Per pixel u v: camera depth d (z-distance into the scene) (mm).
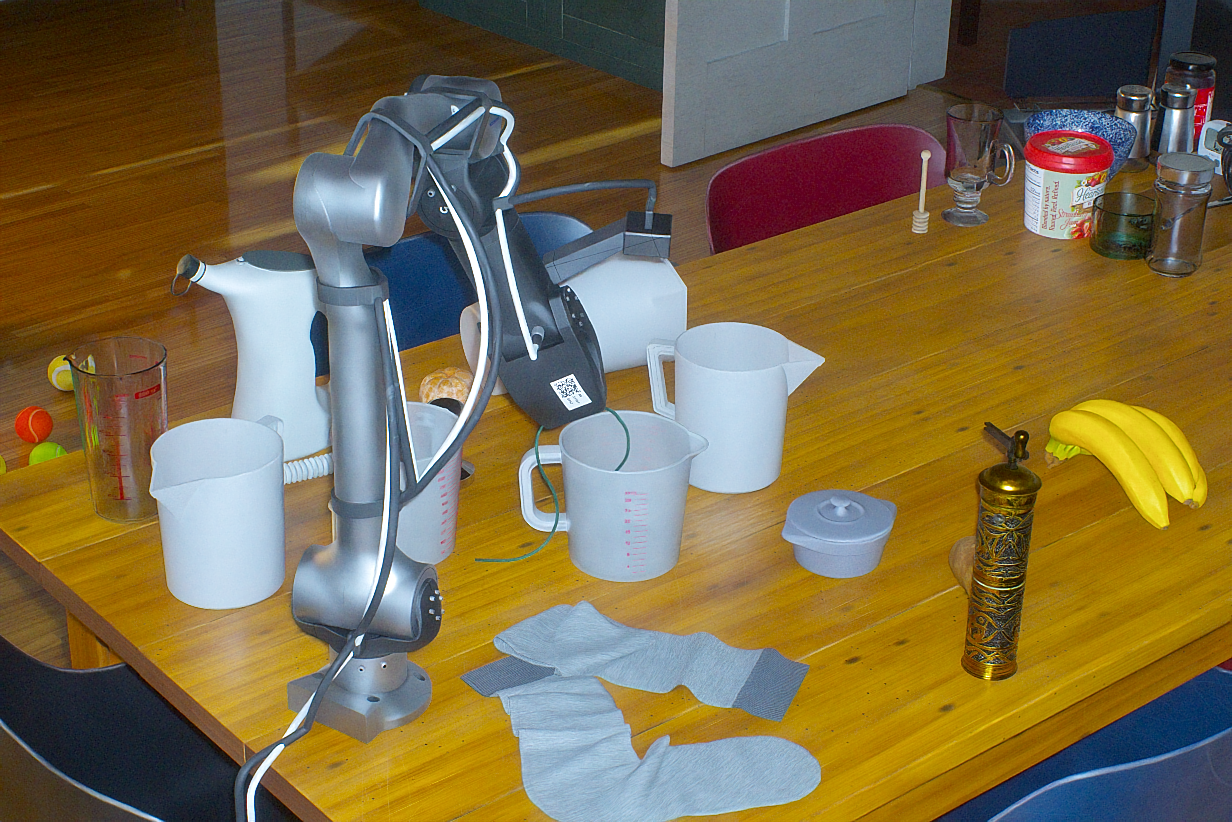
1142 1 6588
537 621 1989
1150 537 2178
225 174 5148
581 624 1979
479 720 1876
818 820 1774
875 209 2950
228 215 4922
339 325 1727
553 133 5446
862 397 2443
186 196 5019
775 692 1918
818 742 1857
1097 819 1809
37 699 2130
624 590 2069
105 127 5418
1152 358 2550
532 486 2104
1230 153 2987
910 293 2702
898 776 1825
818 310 2651
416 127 1753
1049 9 6493
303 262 2240
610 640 1973
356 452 1773
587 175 5191
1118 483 2277
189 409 4068
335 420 1771
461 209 1711
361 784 1792
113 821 1723
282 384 2241
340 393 1754
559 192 1908
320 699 1817
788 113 5447
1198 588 2093
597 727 1865
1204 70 3113
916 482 2270
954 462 2311
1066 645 2000
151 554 2110
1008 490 1863
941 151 3164
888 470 2292
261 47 6014
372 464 1781
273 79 5773
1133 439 2211
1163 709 2290
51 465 2264
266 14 6288
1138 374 2511
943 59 5874
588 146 5368
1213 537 2181
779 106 5415
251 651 1963
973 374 2502
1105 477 2288
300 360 2239
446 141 1741
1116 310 2669
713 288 2704
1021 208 2964
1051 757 2373
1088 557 2141
